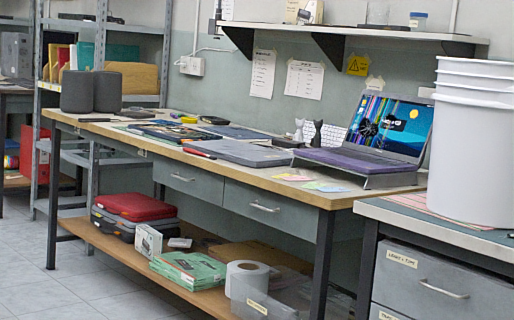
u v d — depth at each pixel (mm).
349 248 2666
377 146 2195
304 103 2821
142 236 2798
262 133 2880
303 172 2110
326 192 1850
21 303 2798
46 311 2742
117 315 2763
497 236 1469
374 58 2536
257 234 3080
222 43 3217
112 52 3590
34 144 3880
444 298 1544
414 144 2096
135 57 3682
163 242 2987
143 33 3739
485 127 1494
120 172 3988
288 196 1890
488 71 1475
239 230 3176
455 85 1528
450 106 1550
